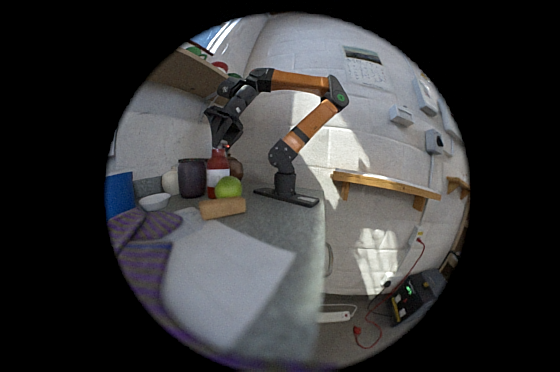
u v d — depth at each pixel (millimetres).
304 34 287
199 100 327
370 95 349
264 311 51
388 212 449
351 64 311
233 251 107
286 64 416
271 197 323
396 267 467
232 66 379
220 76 228
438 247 313
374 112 371
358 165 459
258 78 210
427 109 196
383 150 404
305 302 61
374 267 519
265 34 337
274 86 255
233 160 404
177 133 295
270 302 59
